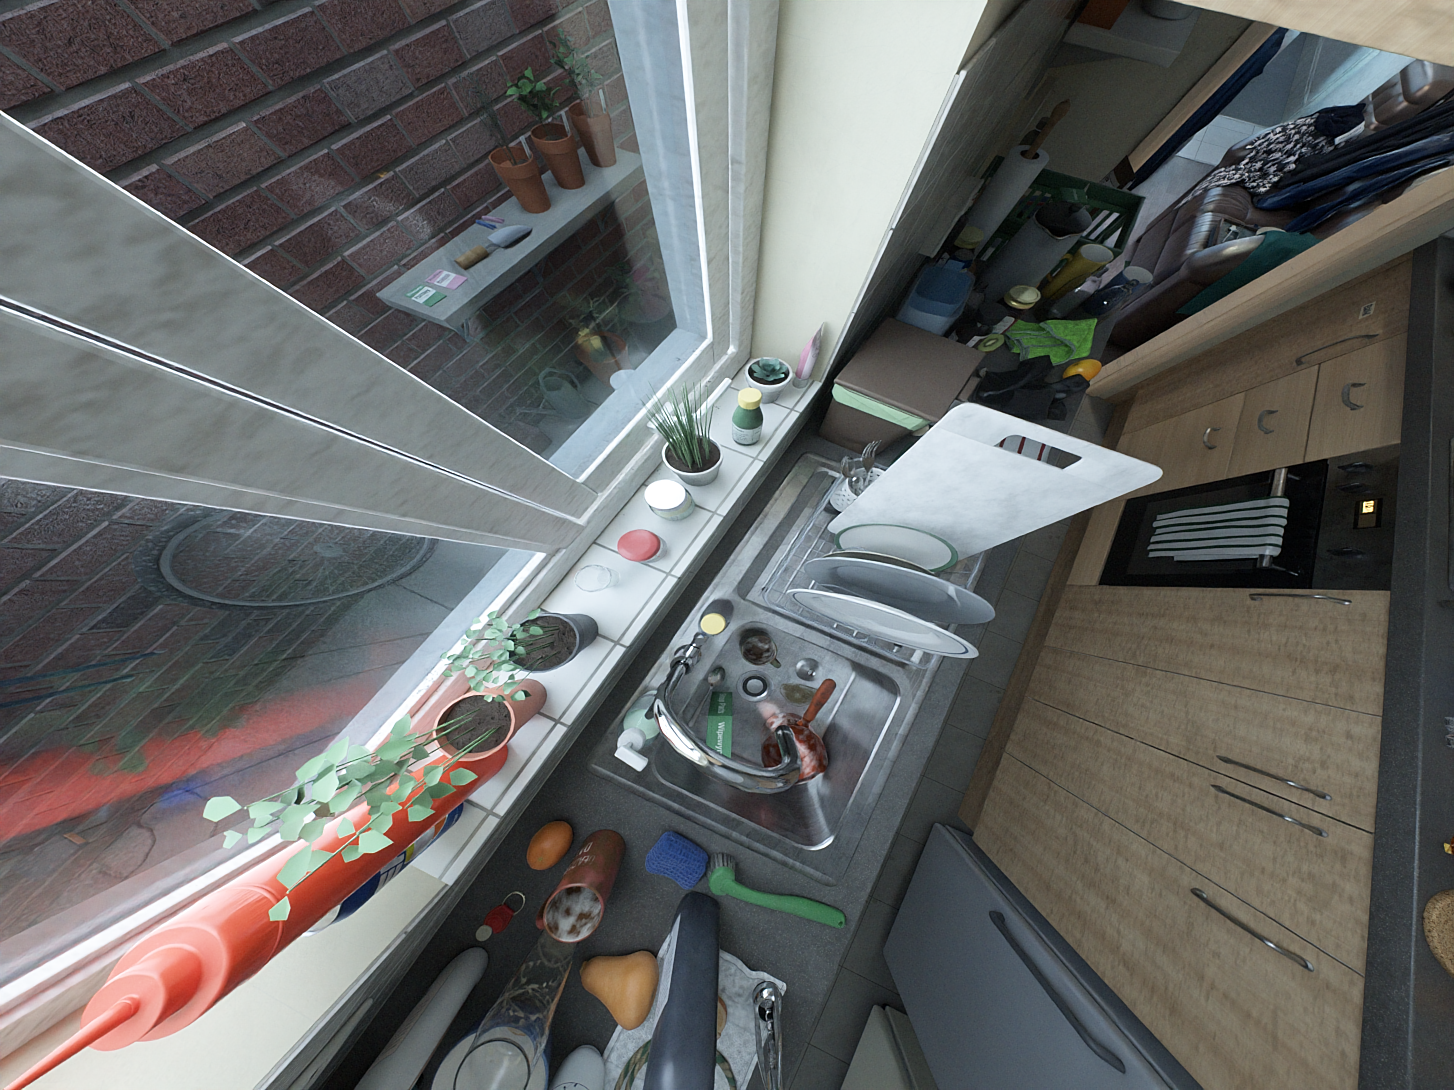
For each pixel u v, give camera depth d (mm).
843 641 593
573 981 452
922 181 300
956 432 354
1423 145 1367
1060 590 1468
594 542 470
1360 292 1097
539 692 397
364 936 296
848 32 222
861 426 597
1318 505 883
